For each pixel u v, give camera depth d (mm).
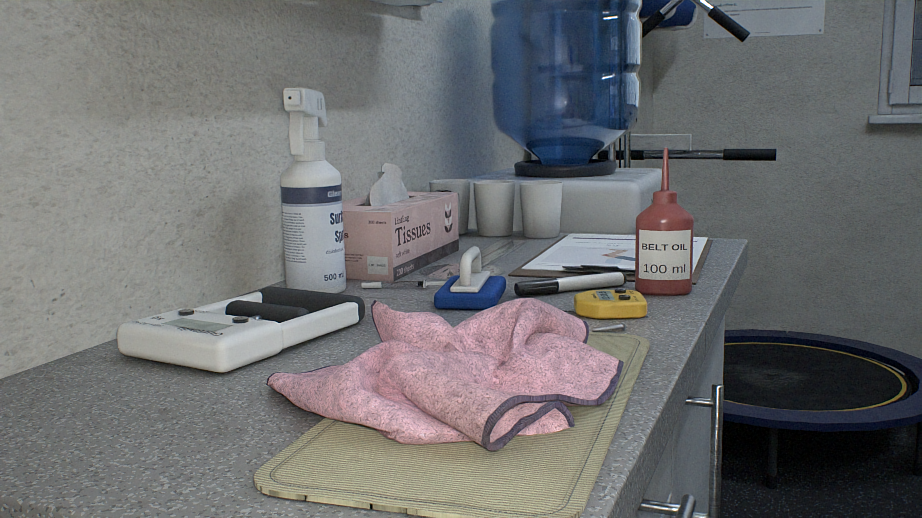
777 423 2455
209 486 506
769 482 2520
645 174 1555
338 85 1202
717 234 3431
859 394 2698
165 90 886
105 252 821
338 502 477
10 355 729
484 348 696
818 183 3264
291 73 1094
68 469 534
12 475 527
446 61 1541
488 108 1746
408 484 494
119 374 722
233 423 605
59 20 760
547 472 506
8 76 715
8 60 715
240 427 597
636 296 886
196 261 943
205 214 953
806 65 3211
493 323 702
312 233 977
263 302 906
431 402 549
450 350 658
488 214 1394
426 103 1472
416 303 952
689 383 754
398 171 1193
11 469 536
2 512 499
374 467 518
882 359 3033
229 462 539
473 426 523
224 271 988
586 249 1243
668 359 730
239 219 1009
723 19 2153
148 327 751
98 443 574
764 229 3363
